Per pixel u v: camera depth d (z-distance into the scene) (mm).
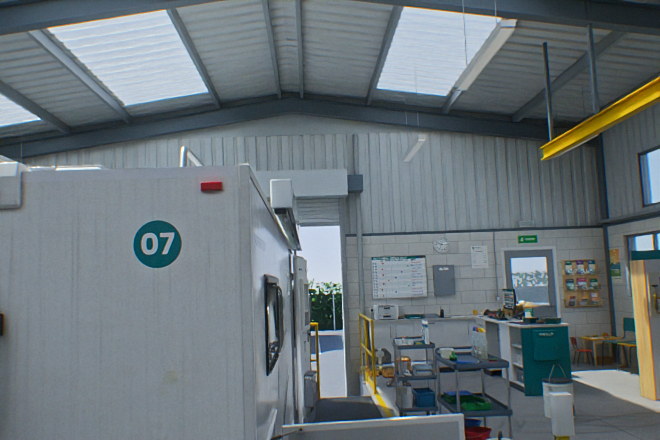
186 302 1998
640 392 8054
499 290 11045
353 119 11180
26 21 6345
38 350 1967
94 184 2028
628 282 10431
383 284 10955
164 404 1963
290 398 5088
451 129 11164
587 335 10828
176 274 2007
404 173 11259
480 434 4827
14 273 1989
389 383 9273
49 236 2006
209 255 2017
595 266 11135
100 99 9551
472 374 10107
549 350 8031
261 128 11266
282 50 9330
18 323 1973
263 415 2342
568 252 11160
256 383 2100
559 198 11310
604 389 8358
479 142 11369
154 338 1983
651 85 5417
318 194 10649
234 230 2028
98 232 2012
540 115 11224
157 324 1988
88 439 1943
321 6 7767
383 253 11044
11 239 2000
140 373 1970
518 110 11021
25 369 1959
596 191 11370
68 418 1948
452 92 10518
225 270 2014
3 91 8614
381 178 11235
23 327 1973
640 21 6576
